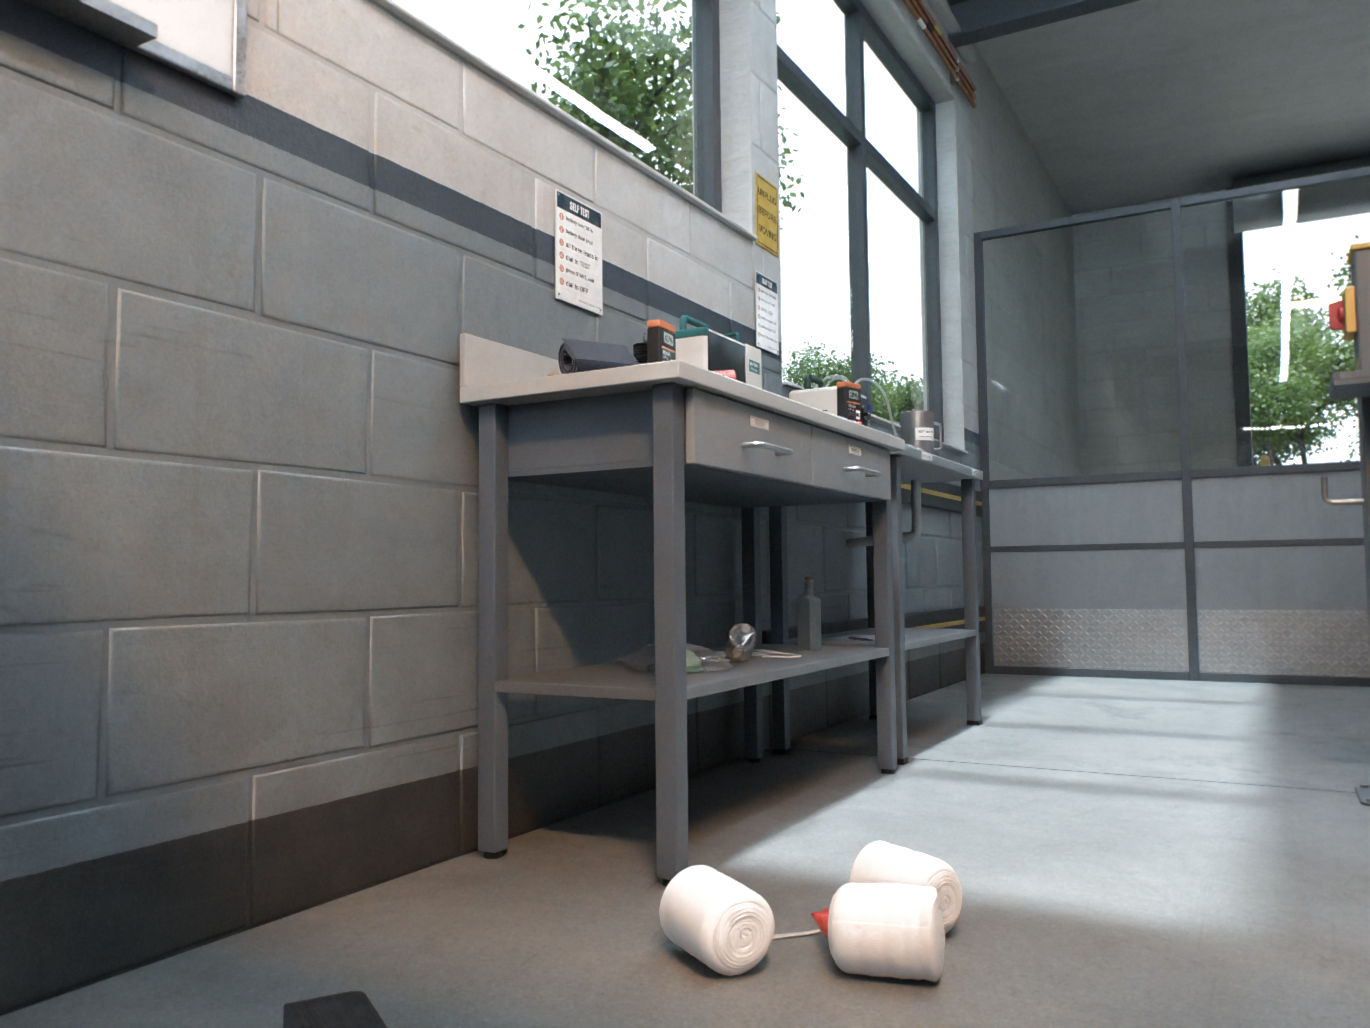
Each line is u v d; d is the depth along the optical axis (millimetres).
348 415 1722
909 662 4280
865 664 3825
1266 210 7443
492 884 1736
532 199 2185
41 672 1278
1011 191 6408
